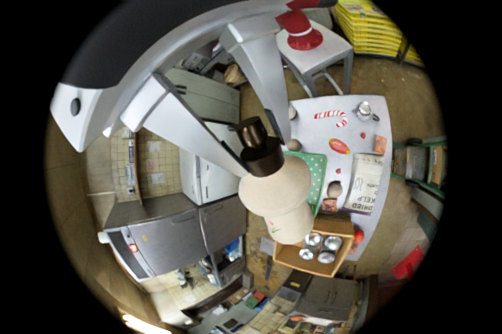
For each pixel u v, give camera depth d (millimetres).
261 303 1383
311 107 421
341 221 310
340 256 246
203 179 1152
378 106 210
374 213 240
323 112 374
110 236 355
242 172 82
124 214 640
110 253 458
